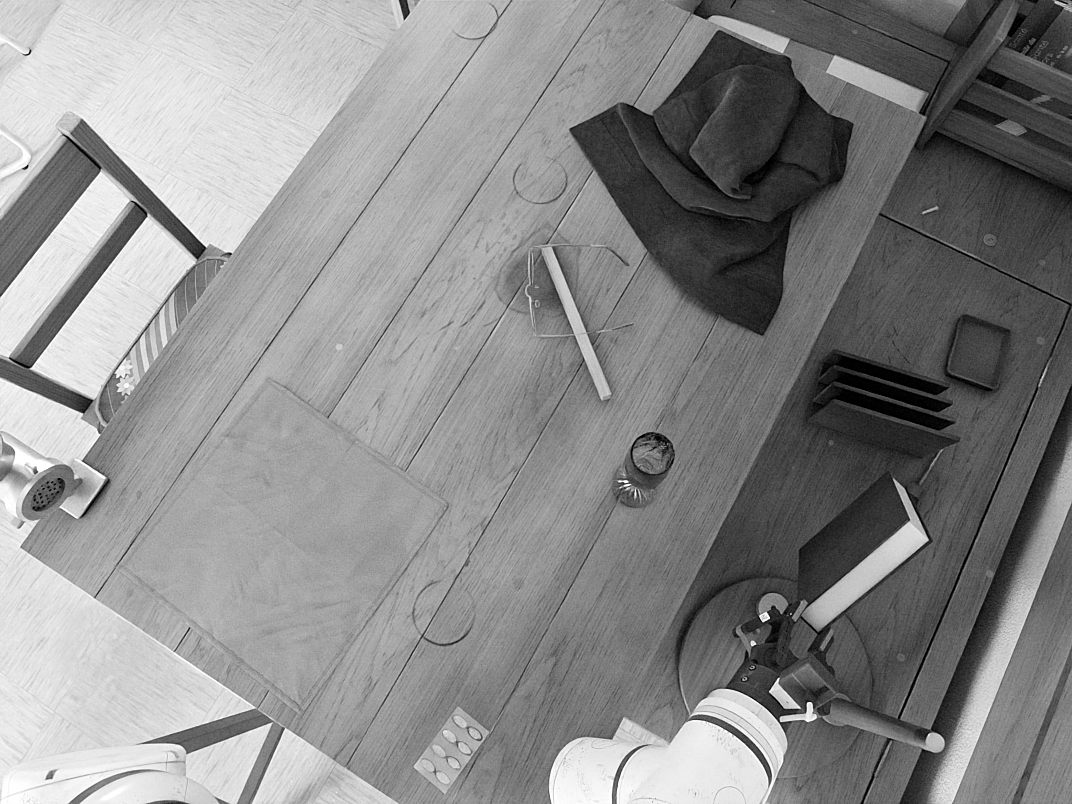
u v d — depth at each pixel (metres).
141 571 1.009
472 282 1.109
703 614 1.233
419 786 0.928
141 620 0.993
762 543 1.278
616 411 1.050
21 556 1.771
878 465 1.308
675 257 1.083
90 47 2.164
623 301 1.094
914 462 1.307
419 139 1.177
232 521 1.024
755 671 0.834
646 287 1.098
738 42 1.203
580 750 0.862
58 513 1.035
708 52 1.200
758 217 1.081
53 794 0.661
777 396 1.048
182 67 2.133
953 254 1.410
